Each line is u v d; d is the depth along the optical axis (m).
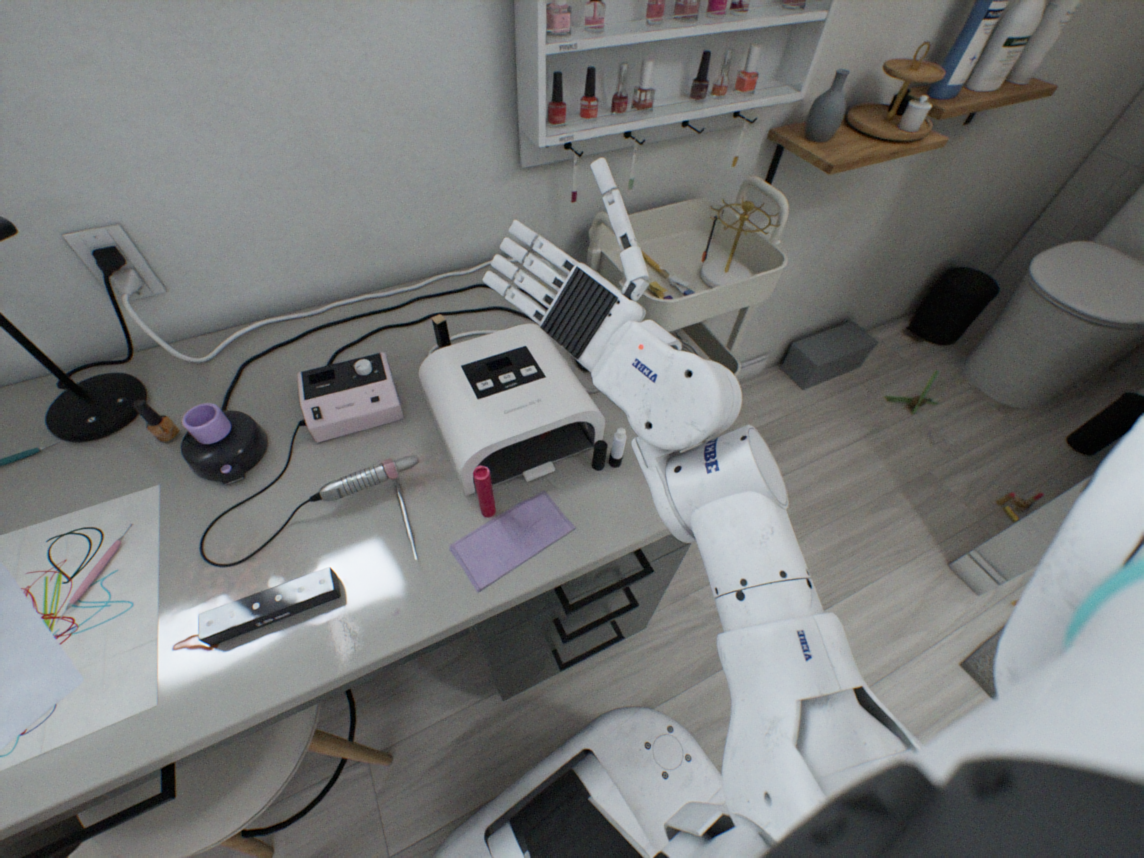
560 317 0.503
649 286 1.018
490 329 0.884
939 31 1.082
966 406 1.799
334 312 0.905
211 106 0.651
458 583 0.601
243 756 0.714
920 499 1.555
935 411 1.781
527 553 0.625
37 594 0.582
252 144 0.701
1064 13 1.093
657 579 0.910
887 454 1.660
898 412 1.775
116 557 0.612
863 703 0.366
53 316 0.746
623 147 0.944
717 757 1.128
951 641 1.292
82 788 0.470
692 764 0.803
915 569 1.413
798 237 1.396
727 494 0.404
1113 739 0.073
